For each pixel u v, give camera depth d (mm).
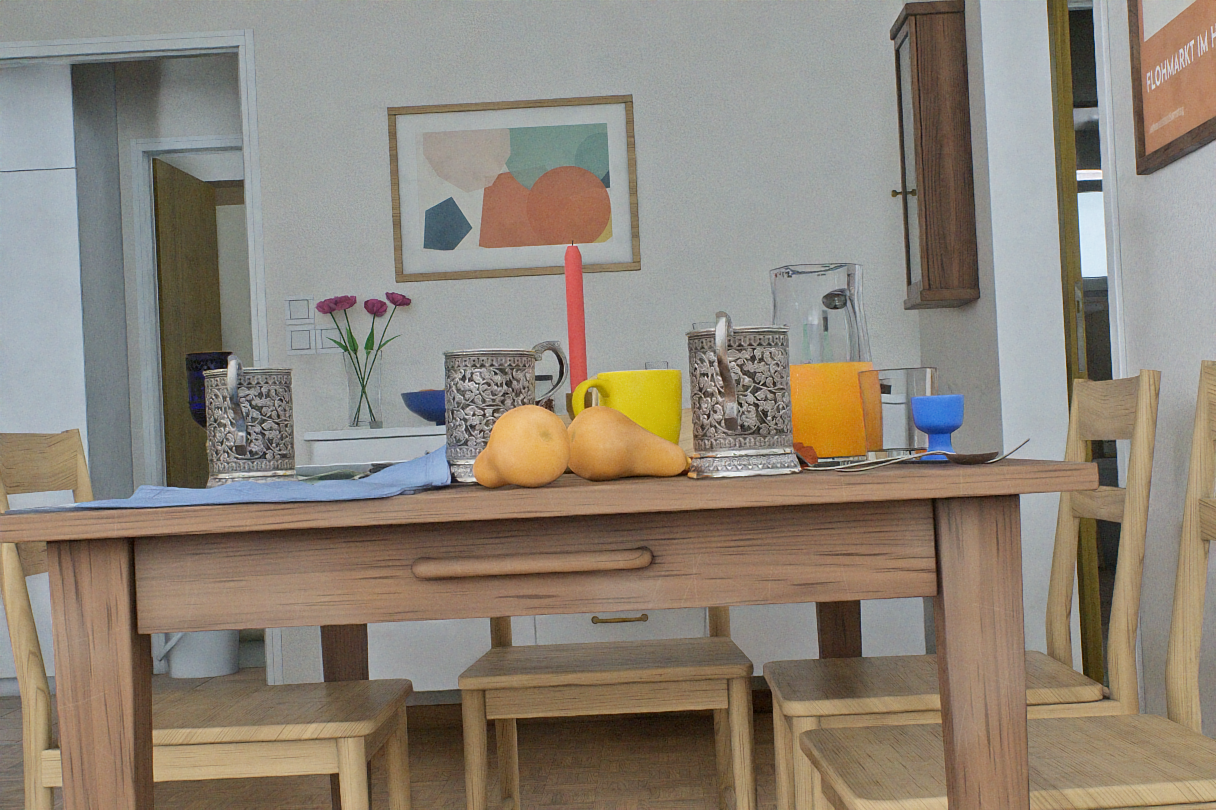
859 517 1553
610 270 5378
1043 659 2583
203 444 7795
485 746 2723
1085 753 1841
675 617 4921
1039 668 2491
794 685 2441
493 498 1492
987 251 4262
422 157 5405
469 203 5400
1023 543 4114
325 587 1562
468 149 5403
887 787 1716
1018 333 4123
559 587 1558
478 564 1518
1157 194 2848
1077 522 2673
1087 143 10806
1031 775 1740
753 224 5393
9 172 6613
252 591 1563
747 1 5405
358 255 5416
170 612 1564
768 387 1580
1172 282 2791
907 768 1807
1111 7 3065
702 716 5344
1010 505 1539
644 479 1673
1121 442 3090
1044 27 4133
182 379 7535
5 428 6598
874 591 1552
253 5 5435
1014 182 4129
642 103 5406
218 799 4411
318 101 5426
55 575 1555
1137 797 1673
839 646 2759
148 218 7213
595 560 1515
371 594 1561
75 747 1555
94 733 1555
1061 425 4117
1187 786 1677
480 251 5397
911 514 1552
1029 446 4118
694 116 5402
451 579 1560
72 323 6599
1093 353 10782
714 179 5398
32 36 5448
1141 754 1821
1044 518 4114
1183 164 2705
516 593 1558
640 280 5397
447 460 1789
